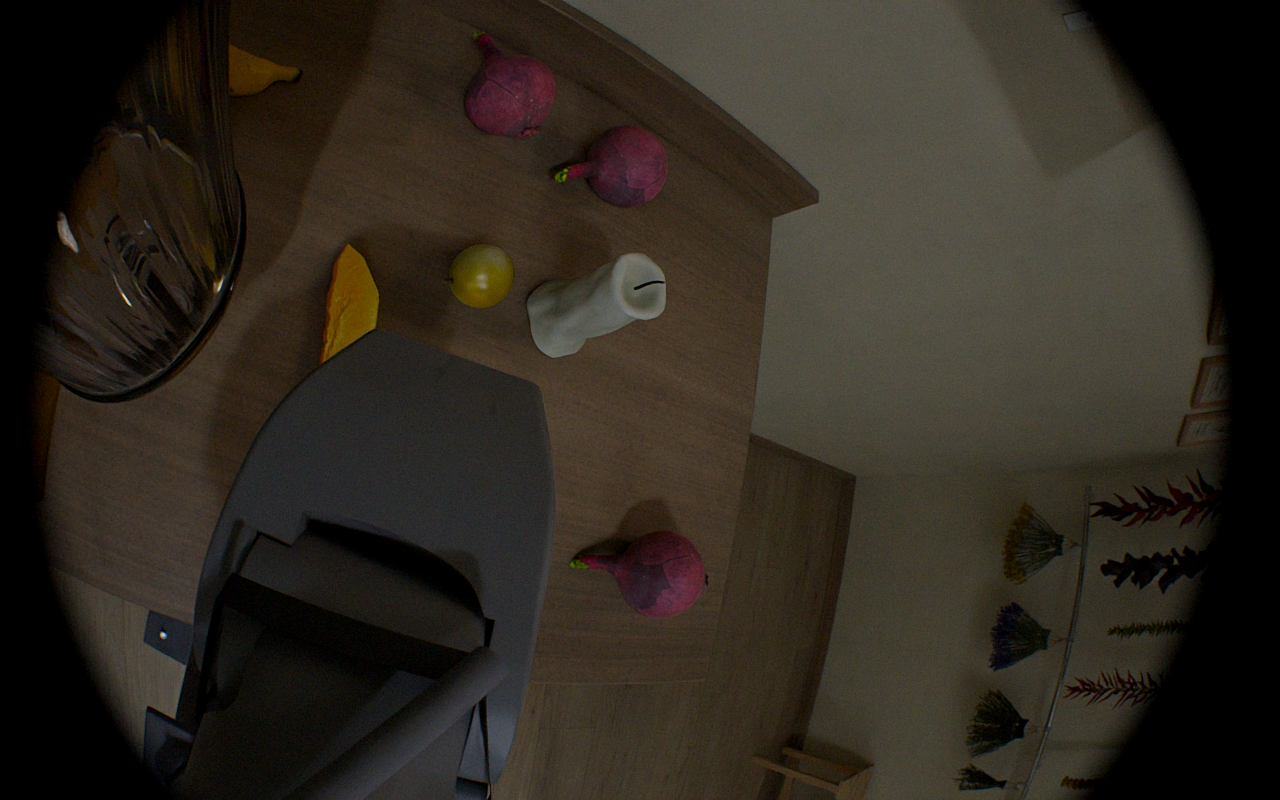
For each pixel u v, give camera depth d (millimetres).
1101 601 1234
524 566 126
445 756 91
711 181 582
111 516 222
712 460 546
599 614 452
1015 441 1343
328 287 337
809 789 1871
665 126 524
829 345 1031
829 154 531
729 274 584
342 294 331
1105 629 1180
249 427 297
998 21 280
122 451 233
